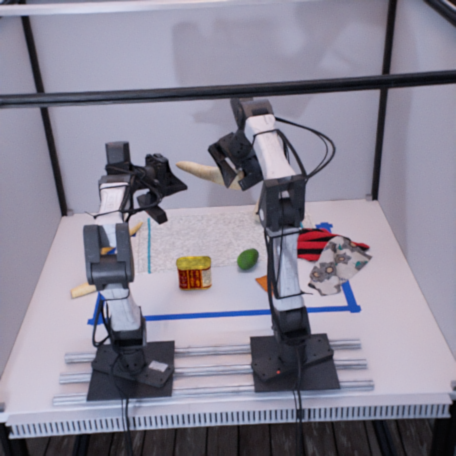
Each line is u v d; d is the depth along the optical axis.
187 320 1.853
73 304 1.943
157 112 2.224
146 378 1.613
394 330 1.779
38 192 2.112
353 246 2.085
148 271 2.063
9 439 1.664
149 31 2.093
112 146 1.585
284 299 1.567
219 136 2.270
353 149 2.305
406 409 1.572
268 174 1.480
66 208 2.383
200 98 1.216
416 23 1.862
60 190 2.341
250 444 2.629
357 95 2.209
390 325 1.797
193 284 1.960
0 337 1.705
